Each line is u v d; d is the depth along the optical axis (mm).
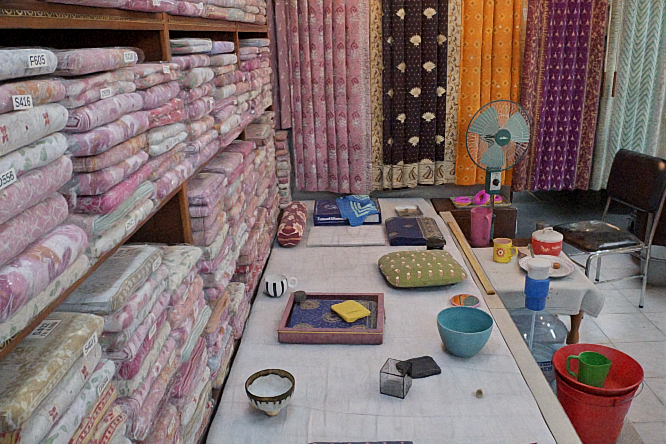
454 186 3591
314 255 2705
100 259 945
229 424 1532
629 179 3062
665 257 3408
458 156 3415
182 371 1366
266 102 2643
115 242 911
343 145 3381
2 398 643
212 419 1585
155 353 1084
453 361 1791
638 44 3077
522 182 3375
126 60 938
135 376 997
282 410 1584
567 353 2169
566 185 3396
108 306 907
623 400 1912
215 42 1692
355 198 3280
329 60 3227
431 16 3140
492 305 2185
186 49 1367
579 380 2056
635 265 3645
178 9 1343
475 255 2677
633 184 3031
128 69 1018
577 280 2455
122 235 937
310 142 3375
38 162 680
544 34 3075
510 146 3362
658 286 3331
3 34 1175
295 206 3087
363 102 3305
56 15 803
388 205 3434
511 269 2597
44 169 713
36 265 663
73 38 1317
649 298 3193
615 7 3010
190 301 1340
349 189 3493
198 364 1463
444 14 3136
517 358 1825
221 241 1637
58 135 747
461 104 3310
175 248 1421
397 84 3266
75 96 798
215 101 1670
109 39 1317
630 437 2099
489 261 2697
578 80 3160
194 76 1398
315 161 3439
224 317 1777
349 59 3232
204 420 1518
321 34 3191
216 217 1658
